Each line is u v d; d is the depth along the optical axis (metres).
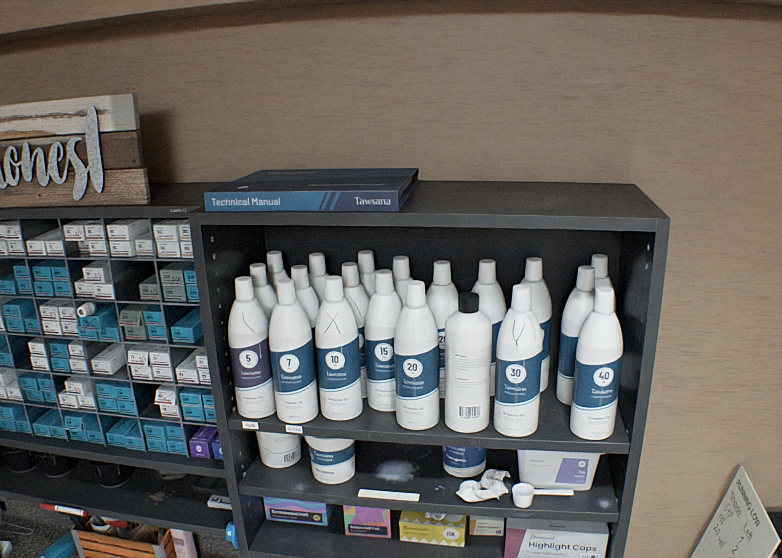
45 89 1.380
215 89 1.319
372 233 1.358
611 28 1.158
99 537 1.602
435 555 1.306
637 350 1.085
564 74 1.201
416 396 1.149
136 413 1.356
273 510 1.413
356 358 1.191
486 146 1.271
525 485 1.210
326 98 1.290
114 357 1.361
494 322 1.233
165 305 1.307
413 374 1.136
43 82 1.375
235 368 1.197
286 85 1.294
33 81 1.378
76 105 1.133
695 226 1.252
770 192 1.203
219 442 1.357
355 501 1.236
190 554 1.636
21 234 1.259
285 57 1.275
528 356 1.088
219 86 1.316
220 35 1.280
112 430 1.413
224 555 1.715
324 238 1.379
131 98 1.111
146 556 1.592
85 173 1.163
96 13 1.133
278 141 1.335
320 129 1.313
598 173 1.252
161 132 1.370
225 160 1.367
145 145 1.385
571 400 1.232
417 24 1.214
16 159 1.179
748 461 1.400
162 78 1.329
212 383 1.195
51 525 1.807
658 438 1.417
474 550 1.316
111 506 1.456
